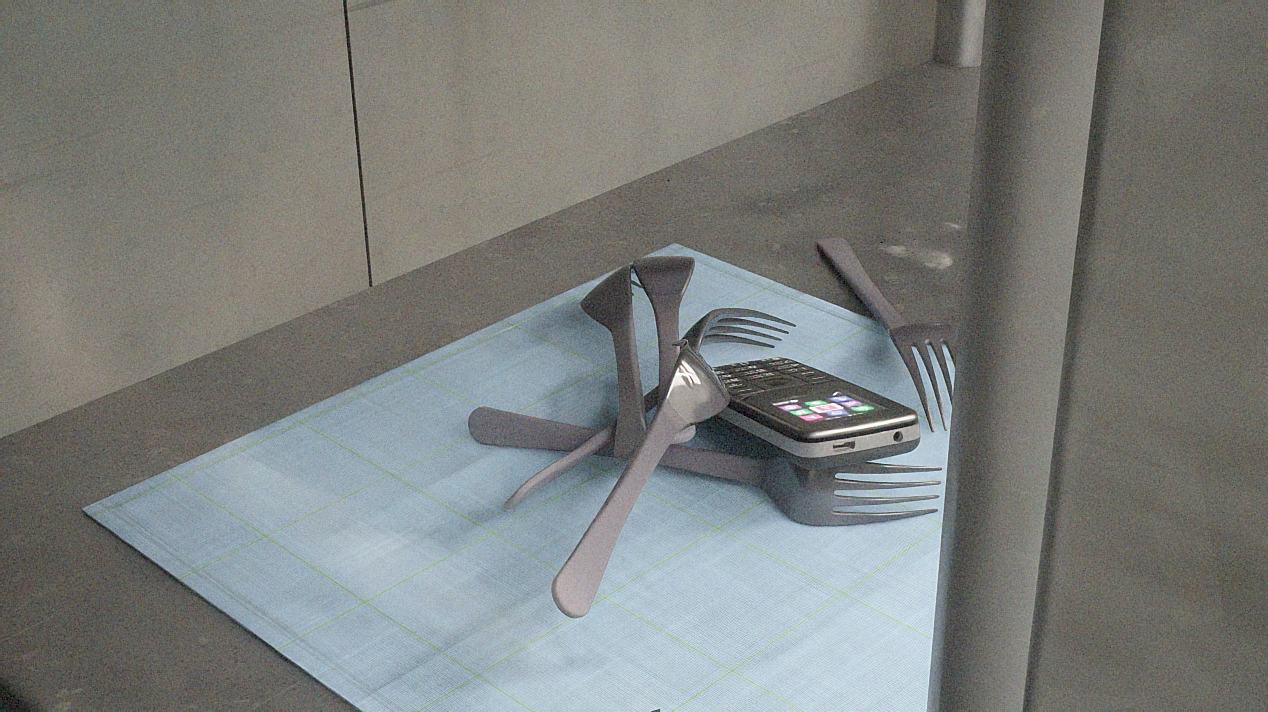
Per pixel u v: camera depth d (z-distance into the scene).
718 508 0.676
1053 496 0.099
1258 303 0.085
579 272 0.866
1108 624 0.098
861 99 1.076
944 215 0.921
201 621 0.619
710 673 0.588
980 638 0.258
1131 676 0.099
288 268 0.861
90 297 0.785
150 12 0.760
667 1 0.996
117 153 0.771
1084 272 0.092
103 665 0.598
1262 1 0.079
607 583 0.634
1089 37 0.211
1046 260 0.226
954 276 0.857
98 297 0.788
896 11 1.161
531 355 0.787
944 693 0.270
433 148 0.904
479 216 0.944
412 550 0.653
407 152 0.892
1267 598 0.090
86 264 0.778
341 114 0.853
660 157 1.036
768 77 1.085
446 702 0.576
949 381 0.733
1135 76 0.085
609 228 0.911
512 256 0.883
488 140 0.931
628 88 0.996
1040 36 0.215
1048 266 0.226
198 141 0.799
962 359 0.249
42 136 0.742
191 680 0.590
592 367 0.776
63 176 0.755
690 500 0.681
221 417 0.745
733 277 0.855
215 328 0.840
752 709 0.572
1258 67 0.080
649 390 0.758
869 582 0.632
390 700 0.578
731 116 1.072
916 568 0.640
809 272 0.863
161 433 0.733
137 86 0.767
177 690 0.586
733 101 1.068
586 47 0.961
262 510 0.678
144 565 0.650
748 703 0.574
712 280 0.852
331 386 0.767
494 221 0.954
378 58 0.859
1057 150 0.219
